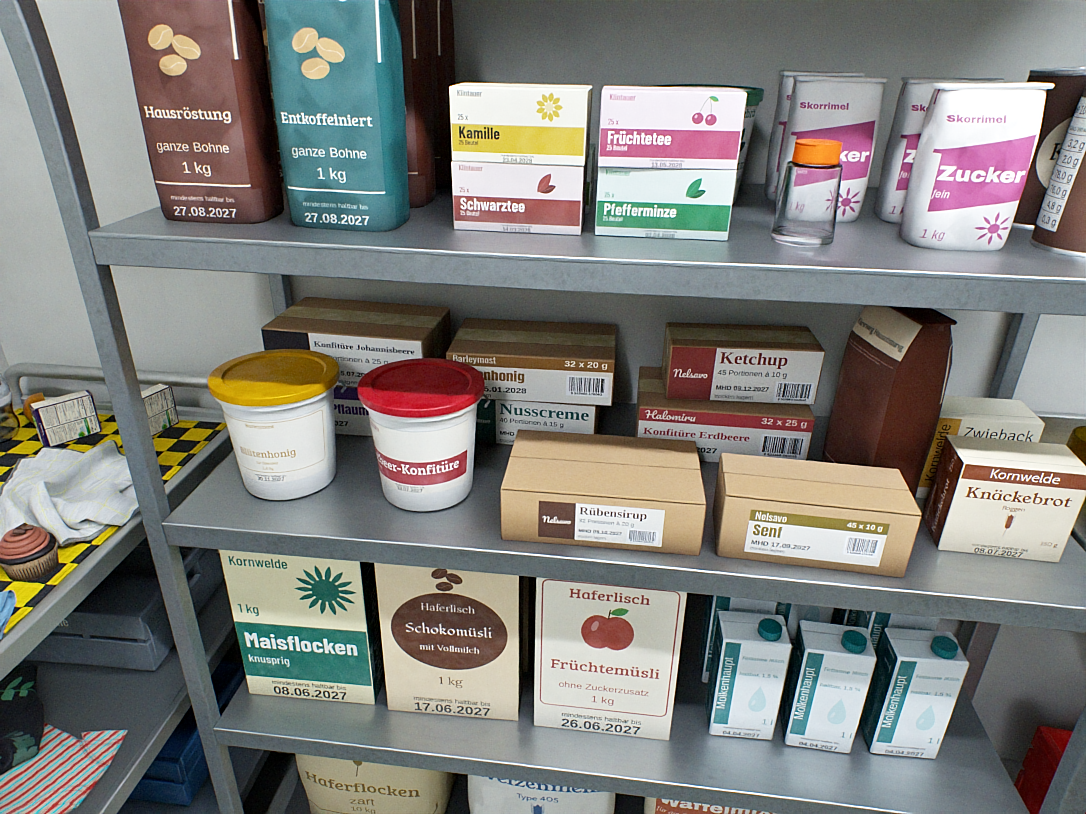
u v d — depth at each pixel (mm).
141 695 1200
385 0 733
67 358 1401
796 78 840
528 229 816
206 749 1144
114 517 1033
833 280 716
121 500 1048
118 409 884
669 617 1011
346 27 721
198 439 1268
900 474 914
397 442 928
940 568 897
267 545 952
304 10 720
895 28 1004
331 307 1190
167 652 1269
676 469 940
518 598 1034
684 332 1111
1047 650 1415
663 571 893
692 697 1186
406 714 1148
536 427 1123
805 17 1011
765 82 1051
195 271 1289
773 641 1038
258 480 987
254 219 828
